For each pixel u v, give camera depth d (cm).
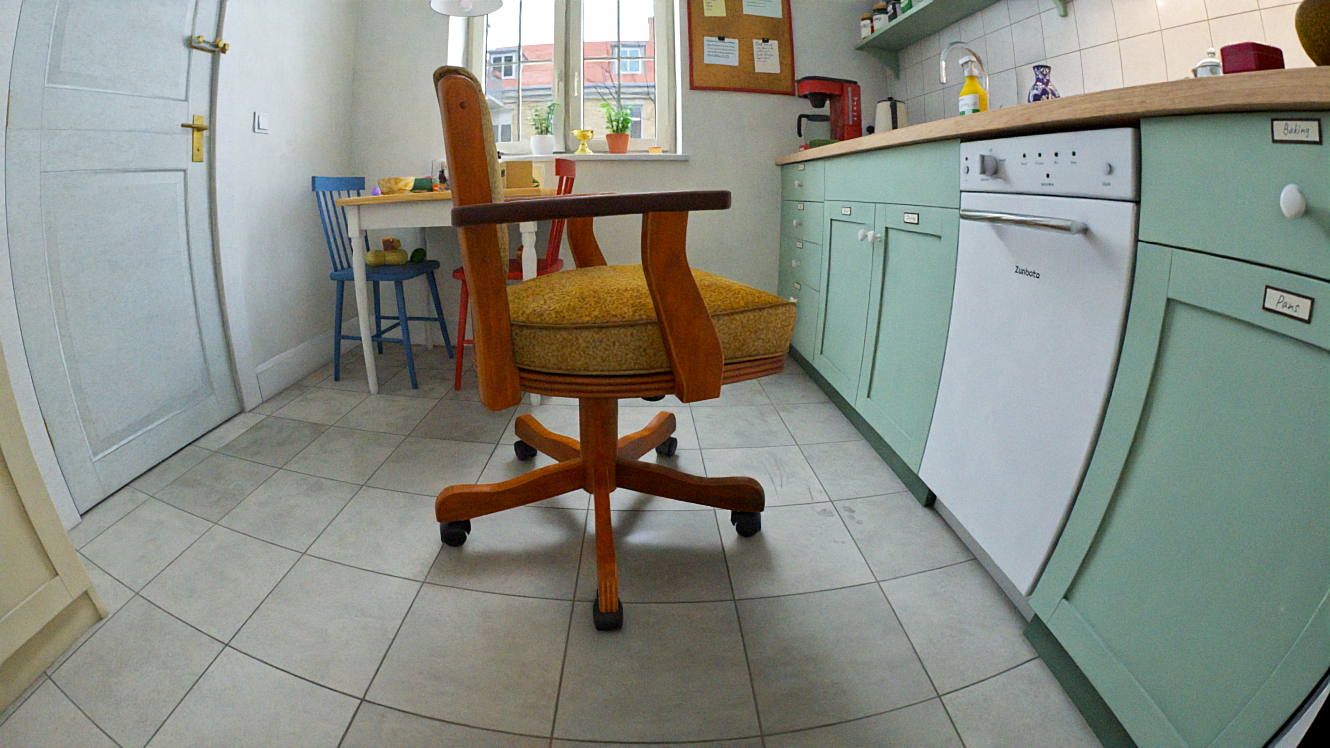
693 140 210.3
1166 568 24.6
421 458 126.9
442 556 87.7
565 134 238.8
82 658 32.1
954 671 48.8
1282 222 14.0
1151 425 33.4
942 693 45.5
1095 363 44.7
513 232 222.6
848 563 81.5
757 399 168.0
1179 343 30.1
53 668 25.9
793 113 205.0
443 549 89.9
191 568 66.1
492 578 82.6
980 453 70.7
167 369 107.6
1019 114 57.1
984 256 73.4
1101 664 28.3
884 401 115.3
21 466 34.2
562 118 235.2
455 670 59.4
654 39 228.1
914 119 177.1
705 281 88.3
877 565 79.2
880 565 79.0
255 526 85.6
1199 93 22.1
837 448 129.0
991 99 123.2
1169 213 31.2
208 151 123.1
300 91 171.0
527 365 77.3
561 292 83.4
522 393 176.5
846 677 54.3
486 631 68.8
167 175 106.3
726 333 77.4
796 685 55.0
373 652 59.9
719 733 48.3
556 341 74.2
